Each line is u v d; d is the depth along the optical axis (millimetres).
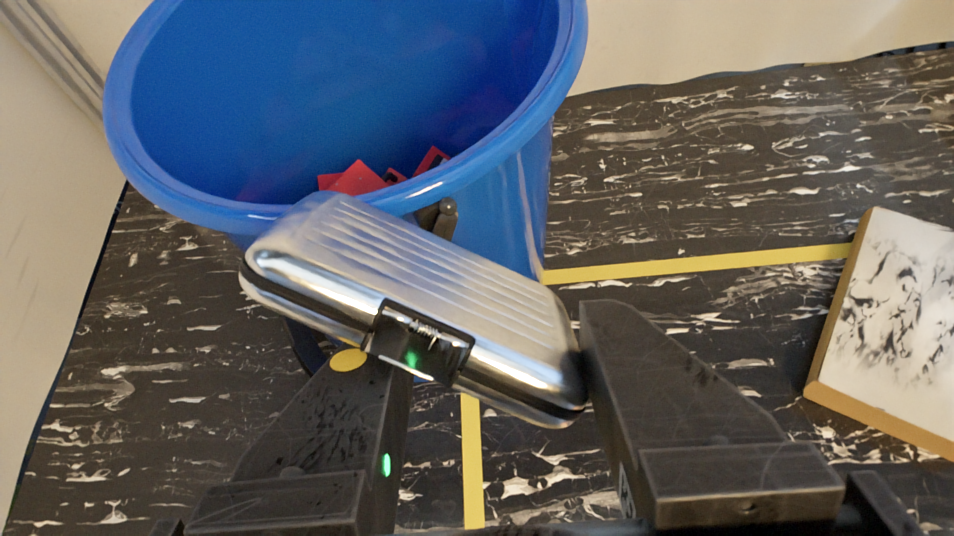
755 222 528
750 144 574
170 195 272
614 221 550
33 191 544
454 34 449
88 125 624
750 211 534
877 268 457
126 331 563
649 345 162
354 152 544
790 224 522
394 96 511
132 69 336
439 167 262
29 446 1462
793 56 615
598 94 639
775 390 448
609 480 431
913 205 514
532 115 267
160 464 487
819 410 436
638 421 136
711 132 589
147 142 316
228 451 485
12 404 503
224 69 411
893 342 426
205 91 399
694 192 554
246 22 411
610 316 176
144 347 550
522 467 445
